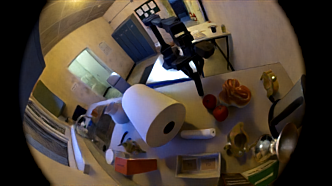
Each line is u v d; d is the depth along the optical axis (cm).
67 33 106.2
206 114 33.0
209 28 111.8
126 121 49.8
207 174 17.5
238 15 41.8
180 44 23.6
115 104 46.9
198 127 31.7
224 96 29.1
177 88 50.1
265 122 15.3
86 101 178.9
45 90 46.5
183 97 44.3
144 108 26.3
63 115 110.1
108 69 266.5
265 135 12.6
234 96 26.0
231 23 64.6
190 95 42.8
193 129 32.3
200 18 182.9
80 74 281.7
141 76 283.4
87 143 57.2
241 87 25.4
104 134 82.5
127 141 35.3
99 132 78.0
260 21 18.7
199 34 108.9
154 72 81.2
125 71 329.2
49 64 76.6
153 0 185.0
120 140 48.2
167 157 29.9
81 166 17.9
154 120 22.3
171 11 427.8
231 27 70.0
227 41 92.1
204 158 22.2
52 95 59.7
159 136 26.4
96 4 115.0
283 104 7.4
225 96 28.7
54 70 93.9
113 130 57.5
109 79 202.7
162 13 224.8
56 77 100.9
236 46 79.8
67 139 41.3
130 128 50.3
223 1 49.3
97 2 109.6
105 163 36.4
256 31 29.5
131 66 363.5
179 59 28.5
